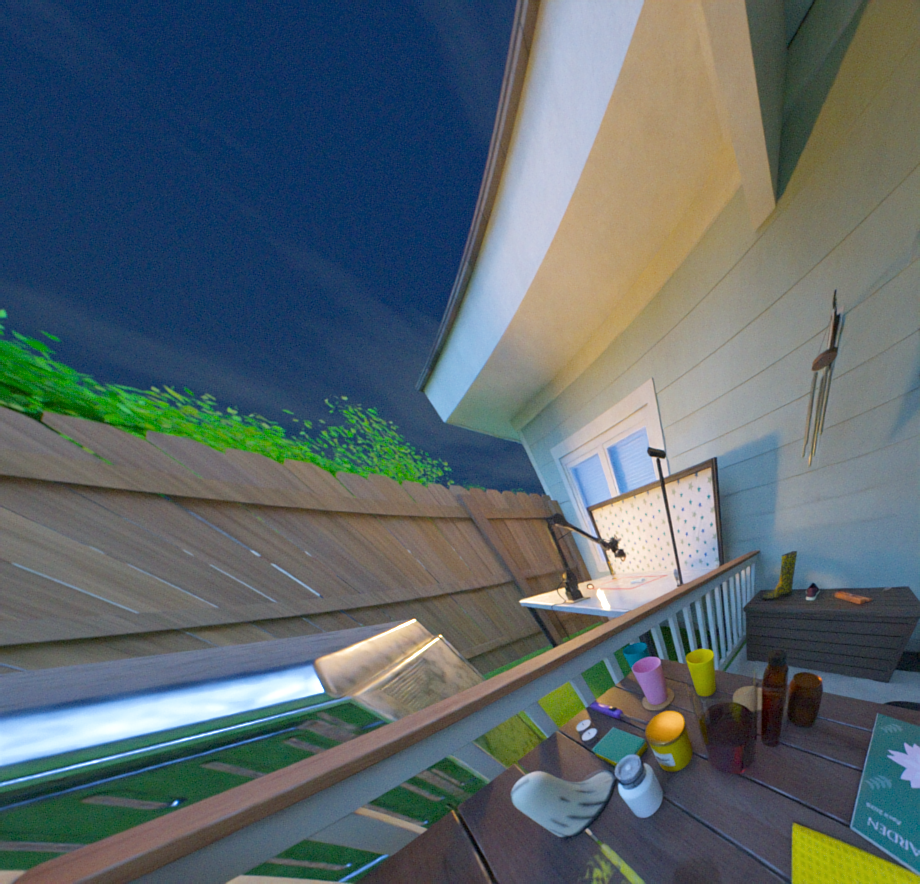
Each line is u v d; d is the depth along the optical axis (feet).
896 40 3.206
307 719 1.943
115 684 1.894
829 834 1.021
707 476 5.439
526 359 6.058
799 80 3.468
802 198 3.704
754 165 3.433
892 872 0.884
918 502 4.401
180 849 0.976
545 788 0.993
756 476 5.392
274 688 1.834
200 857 1.038
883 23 3.217
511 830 1.266
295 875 2.273
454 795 2.668
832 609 4.568
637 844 1.100
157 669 2.150
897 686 4.757
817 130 3.517
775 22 3.183
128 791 1.766
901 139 3.317
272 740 1.884
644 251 4.509
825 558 5.593
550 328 5.427
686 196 4.091
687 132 3.672
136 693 1.726
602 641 2.201
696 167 3.901
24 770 1.600
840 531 5.169
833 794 1.154
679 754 1.317
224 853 1.063
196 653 2.564
